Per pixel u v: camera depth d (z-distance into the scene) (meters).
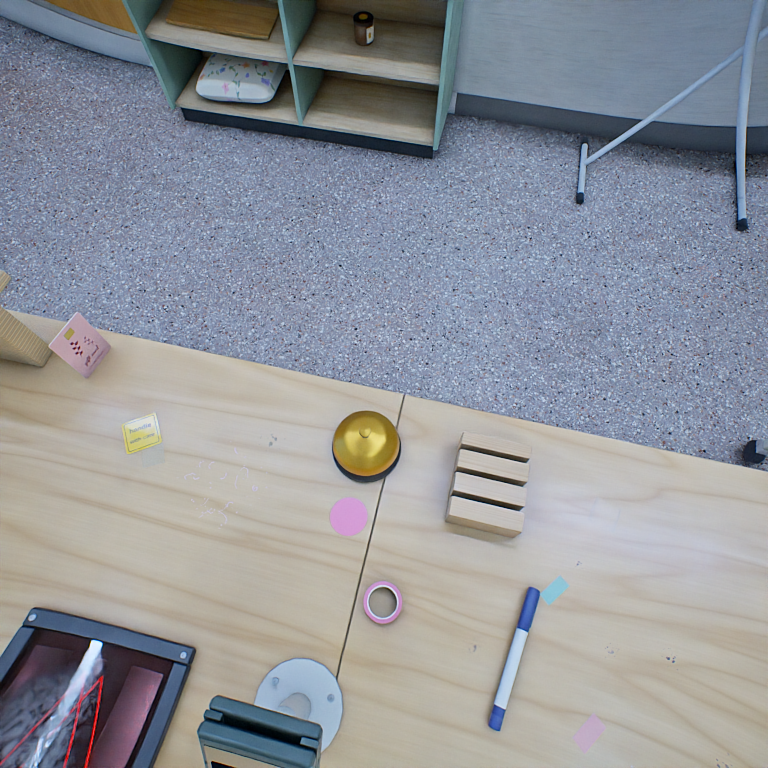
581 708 0.500
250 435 0.625
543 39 1.917
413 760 0.482
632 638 0.526
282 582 0.551
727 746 0.493
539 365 1.708
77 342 0.621
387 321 1.787
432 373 1.696
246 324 1.783
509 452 0.573
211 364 0.669
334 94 2.177
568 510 0.584
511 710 0.499
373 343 1.748
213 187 2.072
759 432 1.601
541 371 1.698
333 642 0.526
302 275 1.876
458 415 0.636
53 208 2.025
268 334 1.765
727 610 0.539
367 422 0.580
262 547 0.567
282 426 0.630
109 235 1.963
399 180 2.086
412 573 0.555
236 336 1.761
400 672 0.514
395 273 1.879
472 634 0.529
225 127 2.232
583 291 1.840
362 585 0.550
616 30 1.852
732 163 2.119
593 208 2.016
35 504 0.589
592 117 2.131
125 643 0.515
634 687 0.508
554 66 1.990
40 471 0.606
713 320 1.785
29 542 0.570
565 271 1.880
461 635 0.528
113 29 2.327
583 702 0.502
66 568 0.558
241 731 0.336
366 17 1.834
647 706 0.501
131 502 0.590
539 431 0.627
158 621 0.534
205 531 0.575
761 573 0.555
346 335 1.762
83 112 2.272
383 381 1.683
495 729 0.482
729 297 1.828
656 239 1.947
